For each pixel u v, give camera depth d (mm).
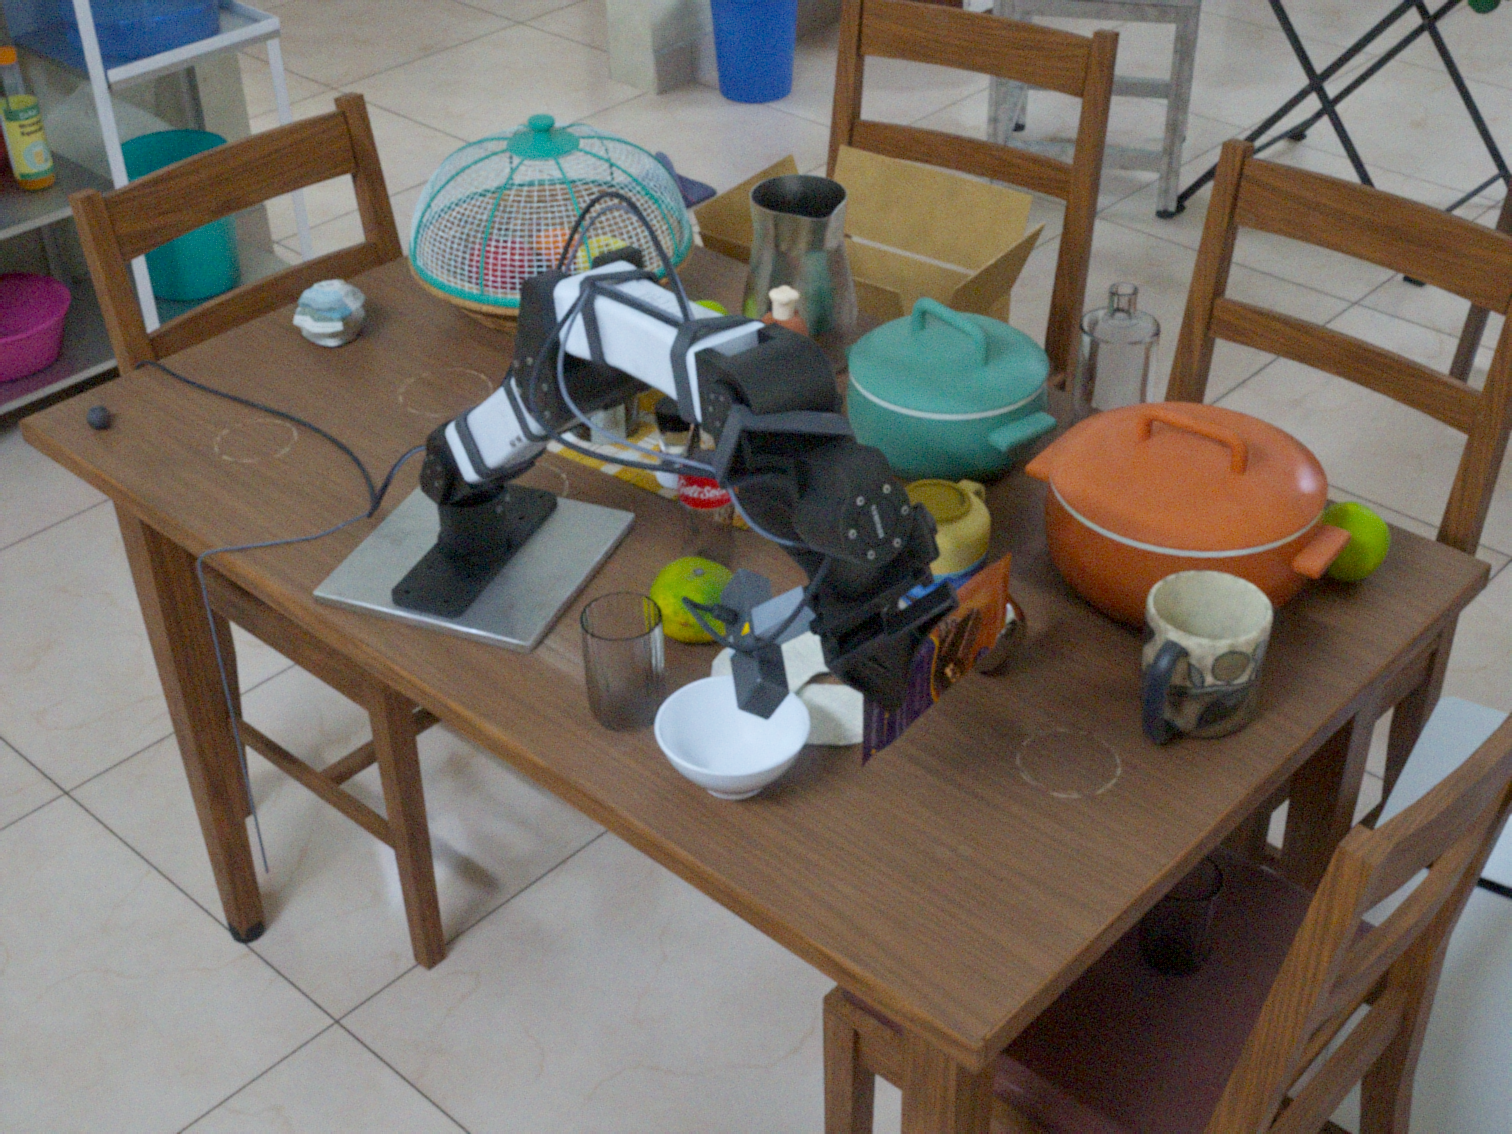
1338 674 1626
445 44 5034
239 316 2319
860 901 1421
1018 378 1827
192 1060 2281
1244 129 4473
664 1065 2260
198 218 2247
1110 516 1622
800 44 4982
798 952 1408
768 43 4569
